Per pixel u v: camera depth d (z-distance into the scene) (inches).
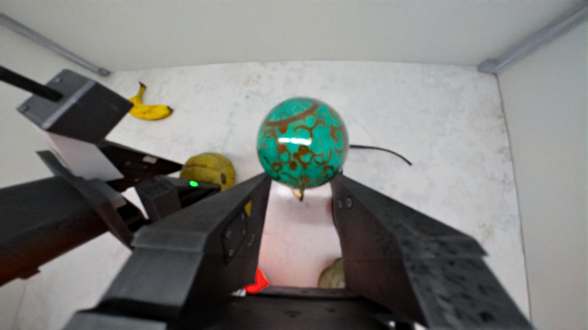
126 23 9.30
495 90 9.18
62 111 2.56
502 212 7.87
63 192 3.09
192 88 12.52
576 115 6.09
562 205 6.28
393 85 10.18
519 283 7.14
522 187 7.72
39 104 2.63
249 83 11.77
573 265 5.80
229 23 8.99
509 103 8.58
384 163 9.29
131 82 13.87
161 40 10.55
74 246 3.29
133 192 11.35
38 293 10.84
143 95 13.25
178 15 8.64
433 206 8.44
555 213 6.46
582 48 6.00
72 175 3.24
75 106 2.68
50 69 11.50
